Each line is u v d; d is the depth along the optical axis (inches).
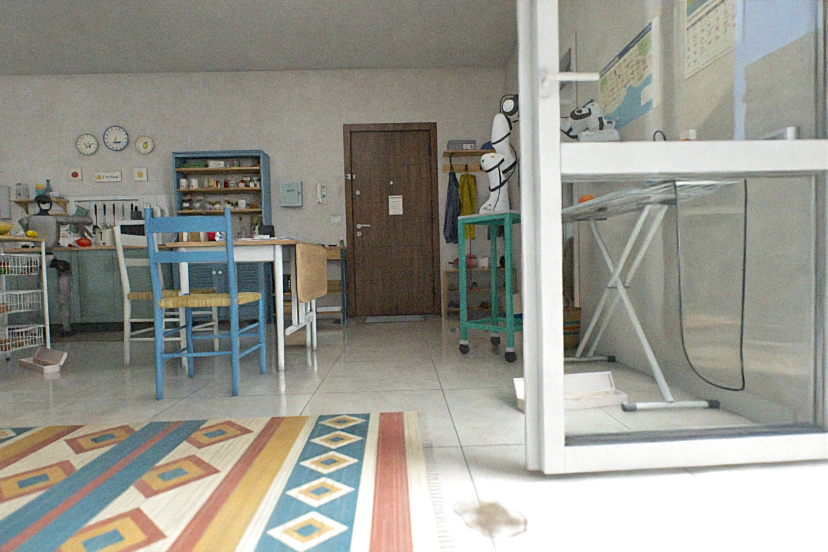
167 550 33.74
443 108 180.93
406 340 124.54
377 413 63.57
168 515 38.56
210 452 51.60
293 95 179.53
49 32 146.17
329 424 59.67
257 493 41.92
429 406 66.50
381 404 68.08
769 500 38.62
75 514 39.13
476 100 181.09
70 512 39.48
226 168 169.97
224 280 167.72
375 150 180.94
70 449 53.59
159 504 40.42
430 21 145.77
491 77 180.90
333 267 182.20
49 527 37.23
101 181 178.76
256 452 51.25
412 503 39.43
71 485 44.49
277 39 154.62
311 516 37.81
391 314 183.34
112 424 61.98
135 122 178.62
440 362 95.78
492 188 100.68
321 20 143.42
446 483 43.13
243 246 90.97
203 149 179.52
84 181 178.99
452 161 181.73
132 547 34.23
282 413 65.13
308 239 181.61
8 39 149.82
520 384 66.36
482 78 180.84
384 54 167.78
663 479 42.77
